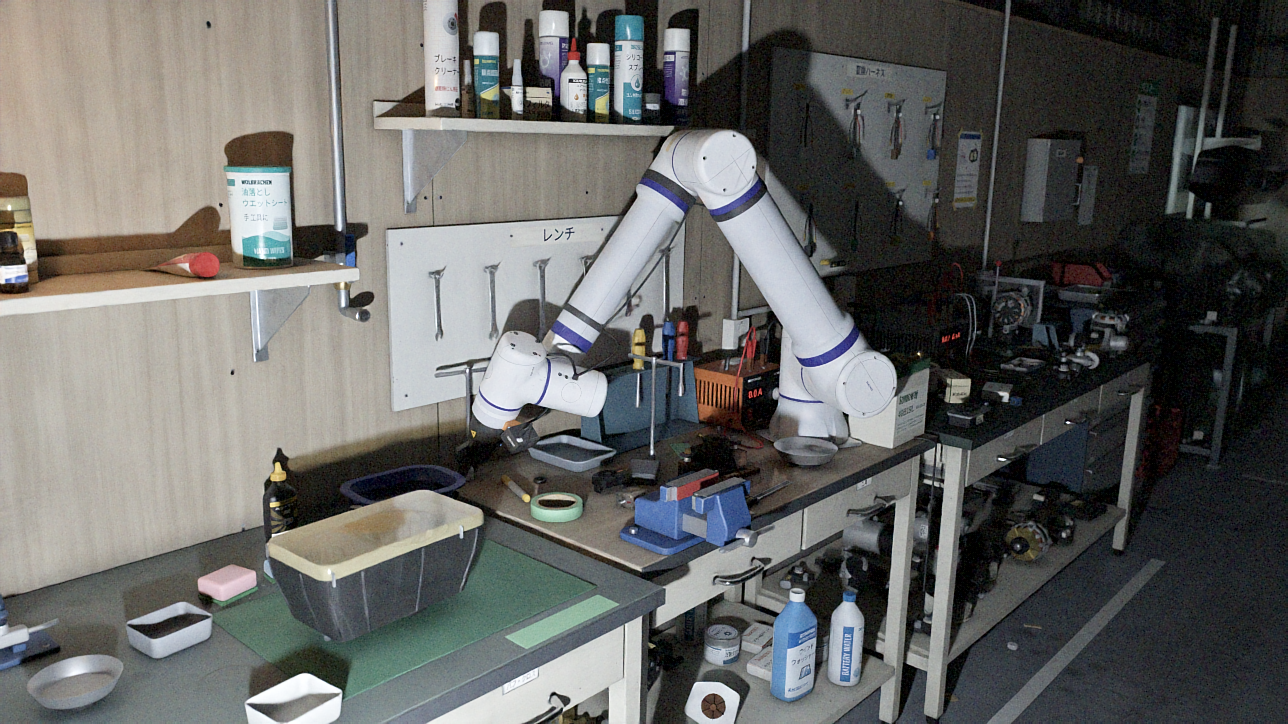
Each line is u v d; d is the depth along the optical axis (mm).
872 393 2248
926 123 3619
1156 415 5152
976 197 4066
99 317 1626
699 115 2678
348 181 1925
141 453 1711
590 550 1830
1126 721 2817
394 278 2024
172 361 1726
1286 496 4697
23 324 1545
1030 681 3017
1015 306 3692
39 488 1599
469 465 2141
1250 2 7078
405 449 2126
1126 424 4574
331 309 1941
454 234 2119
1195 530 4251
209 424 1794
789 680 2497
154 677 1363
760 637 2781
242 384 1829
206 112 1703
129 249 1644
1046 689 2975
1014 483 4092
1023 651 3197
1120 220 5511
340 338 1966
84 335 1613
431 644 1463
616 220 2484
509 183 2224
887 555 3380
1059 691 2965
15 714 1270
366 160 1947
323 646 1451
